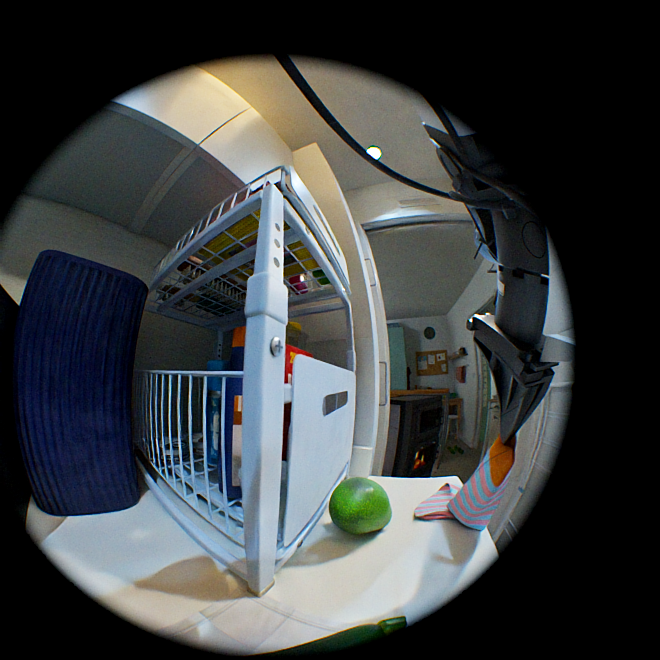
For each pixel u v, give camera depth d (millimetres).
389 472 1078
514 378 53
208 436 250
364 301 326
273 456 81
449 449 1578
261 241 94
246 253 189
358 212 850
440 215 527
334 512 126
